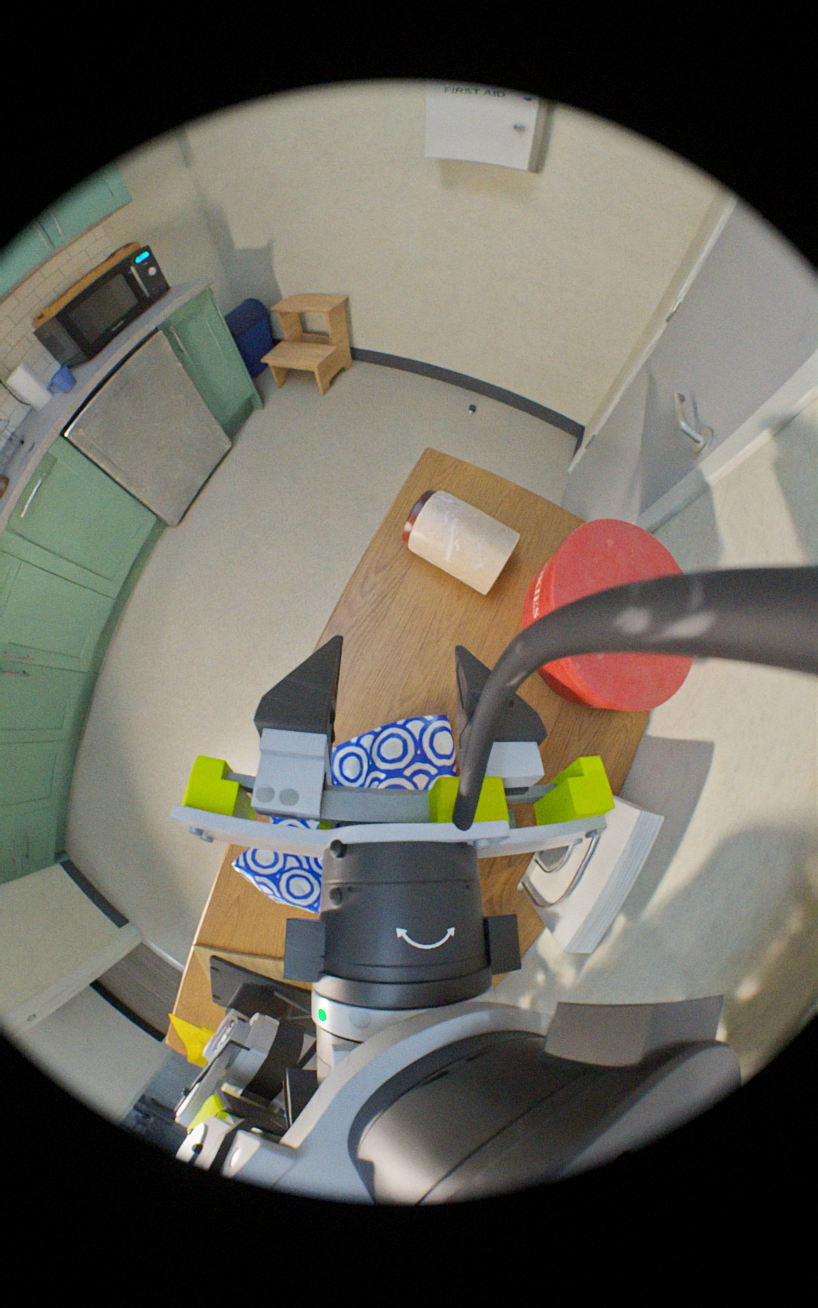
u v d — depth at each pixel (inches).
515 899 12.23
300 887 10.88
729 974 2.64
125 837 45.83
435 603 14.56
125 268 15.39
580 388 46.77
